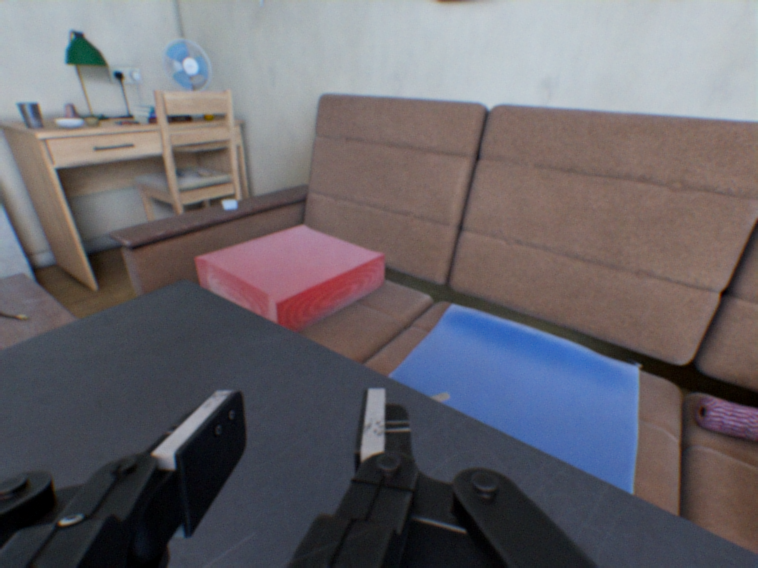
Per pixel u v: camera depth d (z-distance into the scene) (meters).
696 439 0.721
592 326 0.954
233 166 2.196
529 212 0.996
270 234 1.371
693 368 1.097
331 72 1.807
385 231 1.254
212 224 1.169
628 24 1.137
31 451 0.274
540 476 0.271
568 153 0.926
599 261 0.927
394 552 0.057
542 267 0.999
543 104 1.346
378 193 1.247
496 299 1.084
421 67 1.549
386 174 1.219
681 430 0.772
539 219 0.985
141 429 0.295
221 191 2.197
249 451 0.281
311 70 1.869
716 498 0.607
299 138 2.083
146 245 1.042
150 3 2.148
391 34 1.570
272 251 1.137
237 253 1.116
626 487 0.616
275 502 0.248
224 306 0.456
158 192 2.081
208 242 1.180
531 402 0.778
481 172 1.051
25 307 0.728
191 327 0.416
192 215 1.181
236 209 1.248
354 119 1.256
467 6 1.369
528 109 0.966
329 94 1.309
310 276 1.002
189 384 0.339
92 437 0.287
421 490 0.078
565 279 0.972
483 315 1.004
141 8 2.121
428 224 1.168
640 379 0.853
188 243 1.128
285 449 0.284
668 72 1.125
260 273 1.008
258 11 1.923
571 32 1.224
